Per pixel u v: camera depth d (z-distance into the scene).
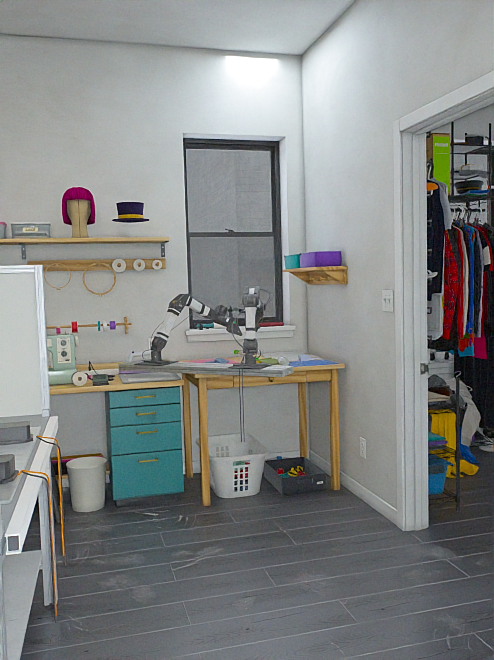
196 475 4.363
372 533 3.287
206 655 2.253
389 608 2.537
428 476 3.555
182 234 4.287
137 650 2.296
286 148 4.439
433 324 4.281
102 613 2.562
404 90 3.106
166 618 2.510
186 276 4.314
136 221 4.128
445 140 4.311
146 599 2.666
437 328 4.225
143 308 4.252
